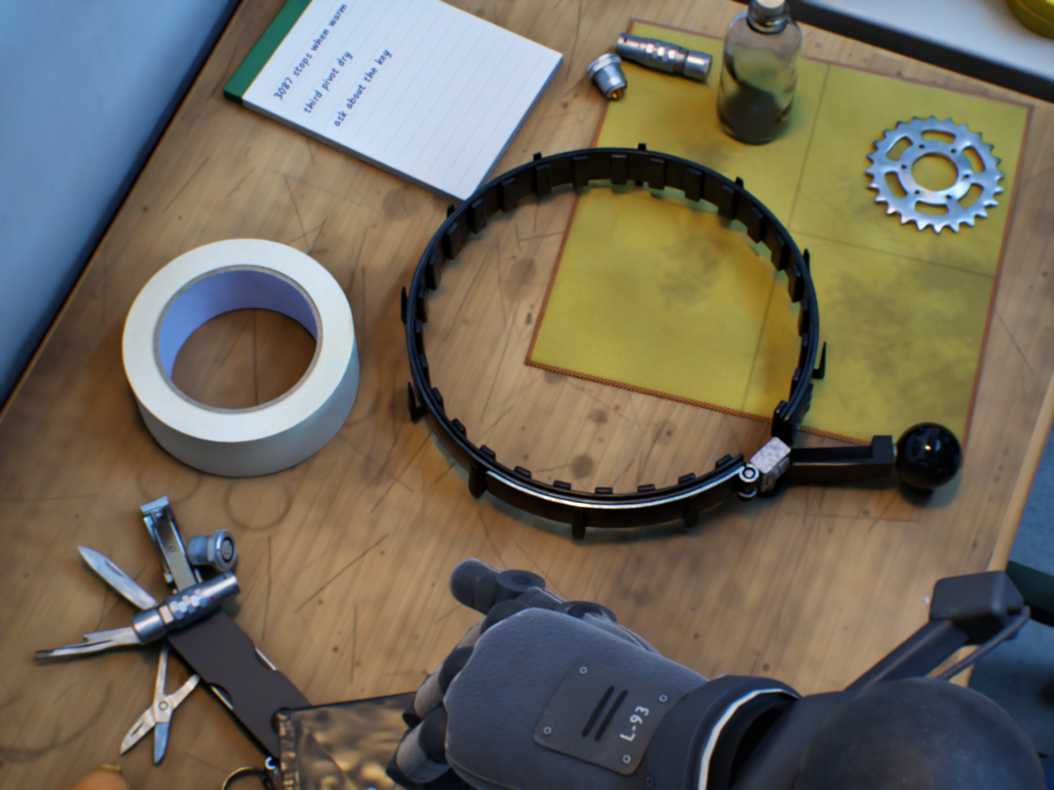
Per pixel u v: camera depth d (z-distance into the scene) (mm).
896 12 1172
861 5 1174
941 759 575
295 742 846
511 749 687
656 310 1061
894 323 1057
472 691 704
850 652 978
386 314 1061
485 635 722
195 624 970
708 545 1003
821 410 1035
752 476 979
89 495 1015
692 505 978
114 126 1077
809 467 999
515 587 764
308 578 995
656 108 1117
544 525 1008
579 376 1043
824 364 1021
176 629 968
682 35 1139
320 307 1018
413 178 1091
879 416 1033
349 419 1034
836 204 1089
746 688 652
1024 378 1044
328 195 1093
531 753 683
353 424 1033
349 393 1023
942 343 1052
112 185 1100
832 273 1070
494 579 771
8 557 1000
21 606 989
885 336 1054
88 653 978
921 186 1089
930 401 1037
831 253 1076
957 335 1054
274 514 1010
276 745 943
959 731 580
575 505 973
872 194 1092
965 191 1088
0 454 1025
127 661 976
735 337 1053
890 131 1105
